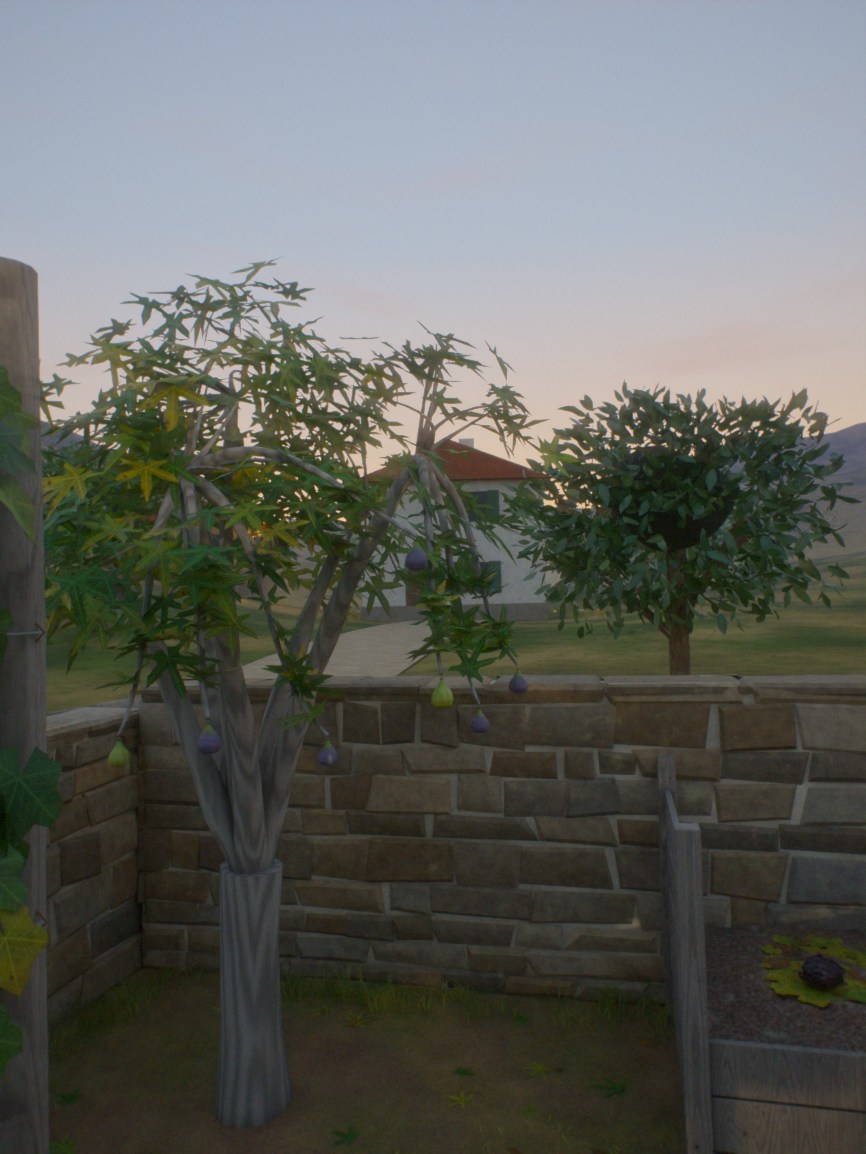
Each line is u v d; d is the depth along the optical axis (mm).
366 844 3280
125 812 3413
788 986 2426
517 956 3140
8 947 824
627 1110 2445
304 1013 3056
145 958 3461
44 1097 982
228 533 2479
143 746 3499
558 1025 2927
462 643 2199
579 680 3226
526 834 3145
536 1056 2736
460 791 3201
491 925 3178
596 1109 2452
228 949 2446
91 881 3181
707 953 2736
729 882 2996
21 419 899
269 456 1880
